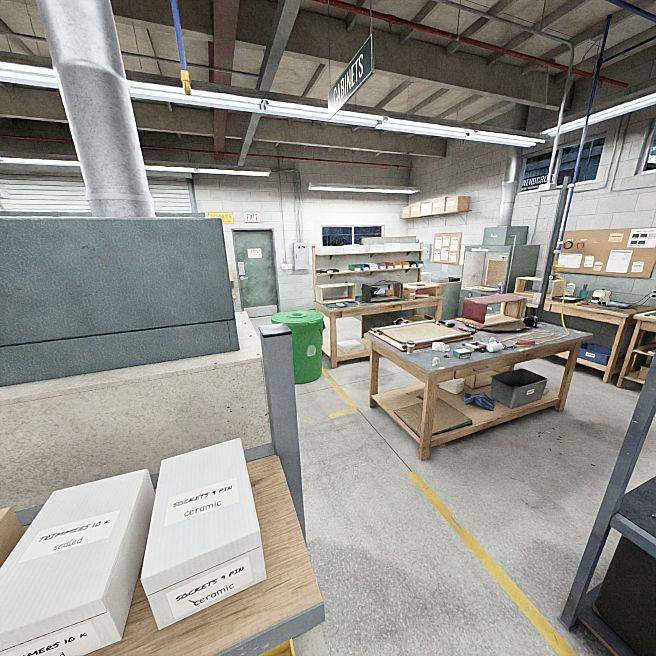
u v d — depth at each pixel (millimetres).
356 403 3228
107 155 734
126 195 770
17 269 543
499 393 2861
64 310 587
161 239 615
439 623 1368
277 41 2092
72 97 689
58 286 573
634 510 1131
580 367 3945
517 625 1354
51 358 602
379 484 2153
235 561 342
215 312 698
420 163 6894
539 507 1936
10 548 375
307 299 7225
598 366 3604
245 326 960
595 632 1266
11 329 565
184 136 5396
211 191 5806
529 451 2440
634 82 3385
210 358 700
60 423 581
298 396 3408
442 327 2898
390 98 4129
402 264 4592
